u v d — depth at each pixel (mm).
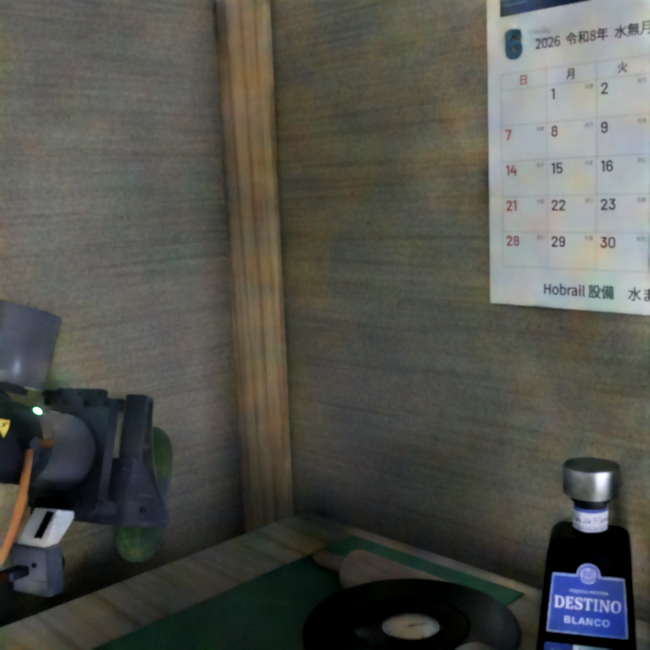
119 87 960
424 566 875
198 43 1030
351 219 947
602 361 756
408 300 905
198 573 884
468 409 869
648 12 681
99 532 989
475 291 843
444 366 883
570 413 786
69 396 669
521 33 765
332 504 1033
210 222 1066
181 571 890
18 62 873
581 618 621
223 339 1096
